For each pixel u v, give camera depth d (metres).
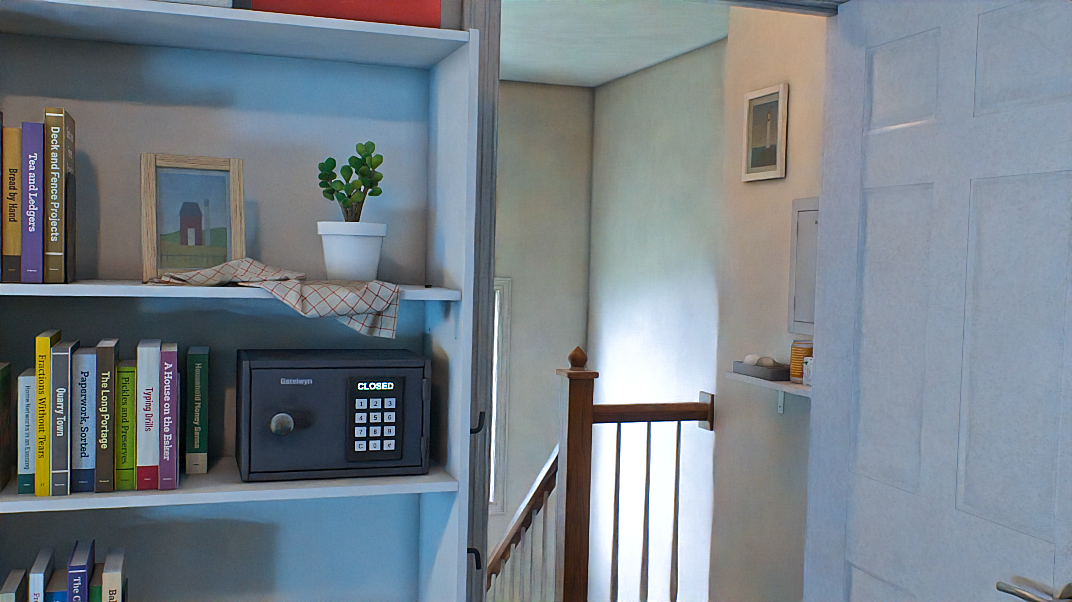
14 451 1.799
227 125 1.883
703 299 4.777
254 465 1.700
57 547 1.830
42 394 1.568
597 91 6.018
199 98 1.865
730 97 3.533
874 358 2.155
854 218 2.226
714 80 4.699
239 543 1.930
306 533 1.968
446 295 1.739
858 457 2.212
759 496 3.332
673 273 5.070
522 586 4.023
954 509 1.914
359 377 1.741
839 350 2.274
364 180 1.779
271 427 1.675
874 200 2.169
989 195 1.842
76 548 1.700
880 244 2.140
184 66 1.854
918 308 2.025
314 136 1.933
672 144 5.094
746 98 3.389
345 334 1.971
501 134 5.906
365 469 1.758
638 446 5.436
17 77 1.769
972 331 1.884
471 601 2.093
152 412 1.628
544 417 6.083
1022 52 1.767
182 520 1.895
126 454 1.623
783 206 3.216
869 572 2.164
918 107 2.030
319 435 1.731
